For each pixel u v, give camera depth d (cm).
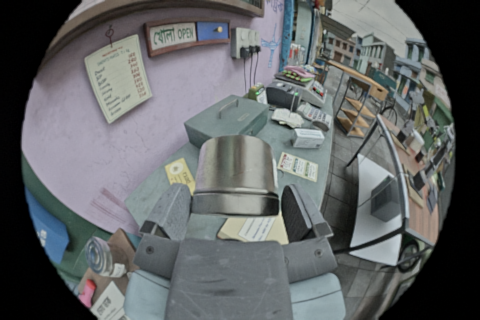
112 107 20.6
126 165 30.7
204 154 12.2
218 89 53.0
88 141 18.0
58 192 9.5
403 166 35.0
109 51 13.1
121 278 14.1
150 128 34.3
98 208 23.1
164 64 28.4
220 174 10.2
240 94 69.4
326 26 305.1
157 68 27.3
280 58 93.9
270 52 75.9
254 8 32.9
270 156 12.3
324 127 48.8
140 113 29.4
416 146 41.3
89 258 9.3
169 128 40.7
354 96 330.0
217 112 42.1
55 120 7.5
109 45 12.2
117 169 28.1
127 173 31.7
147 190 31.9
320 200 30.2
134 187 35.3
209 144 12.3
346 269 56.9
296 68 66.8
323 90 73.4
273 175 11.7
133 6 8.6
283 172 36.4
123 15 9.8
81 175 17.3
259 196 9.5
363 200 78.1
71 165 14.1
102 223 24.4
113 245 18.1
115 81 18.4
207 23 29.0
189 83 39.4
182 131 46.5
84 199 18.3
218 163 10.7
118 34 12.8
